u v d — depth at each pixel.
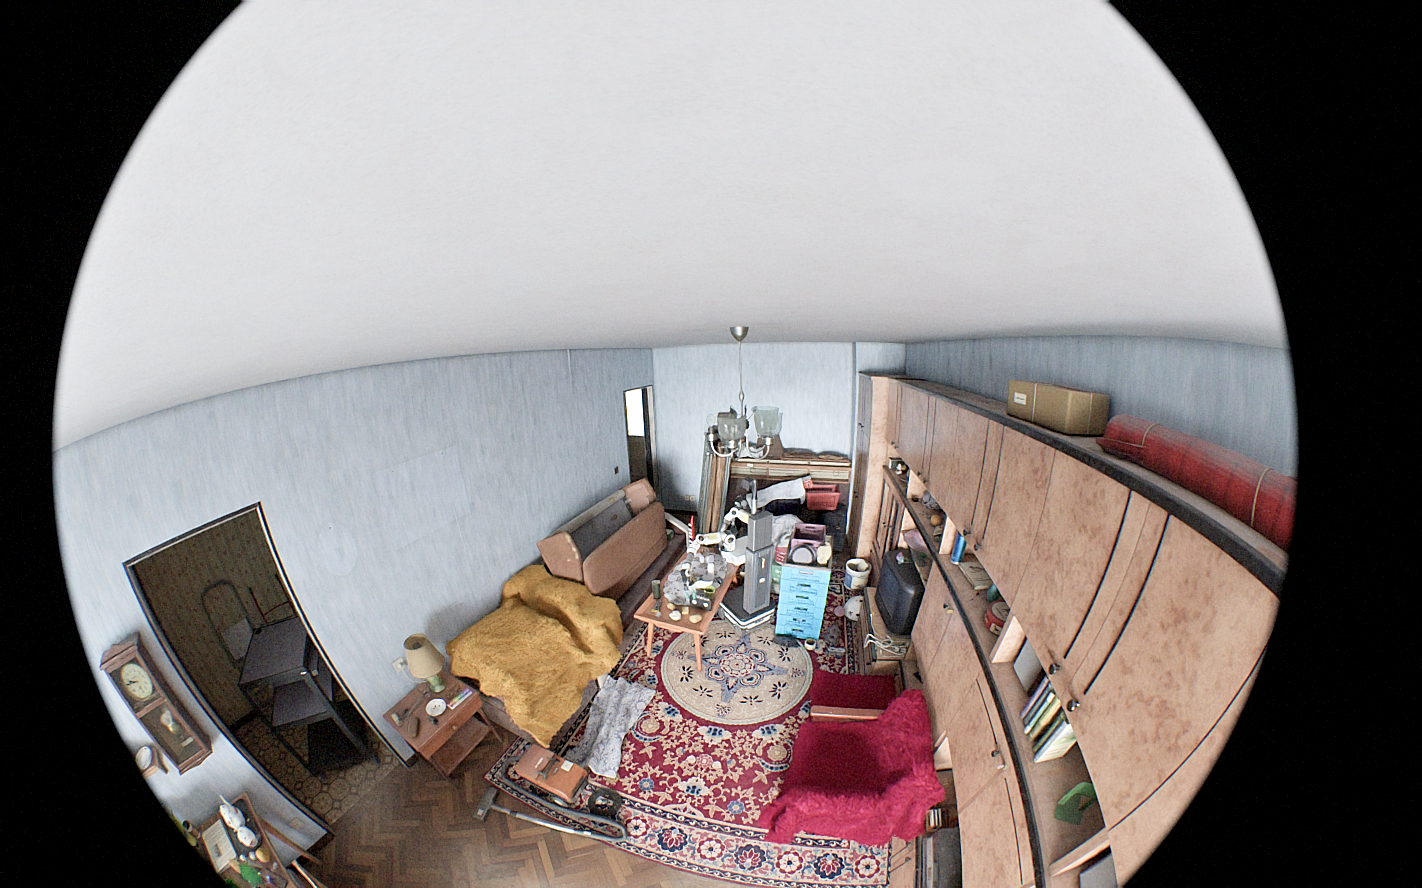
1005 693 0.769
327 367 1.162
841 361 4.444
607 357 4.143
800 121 0.172
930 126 0.142
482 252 0.393
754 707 2.261
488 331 1.224
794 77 0.127
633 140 0.201
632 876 1.060
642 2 0.076
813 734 1.583
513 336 1.550
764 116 0.171
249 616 1.449
